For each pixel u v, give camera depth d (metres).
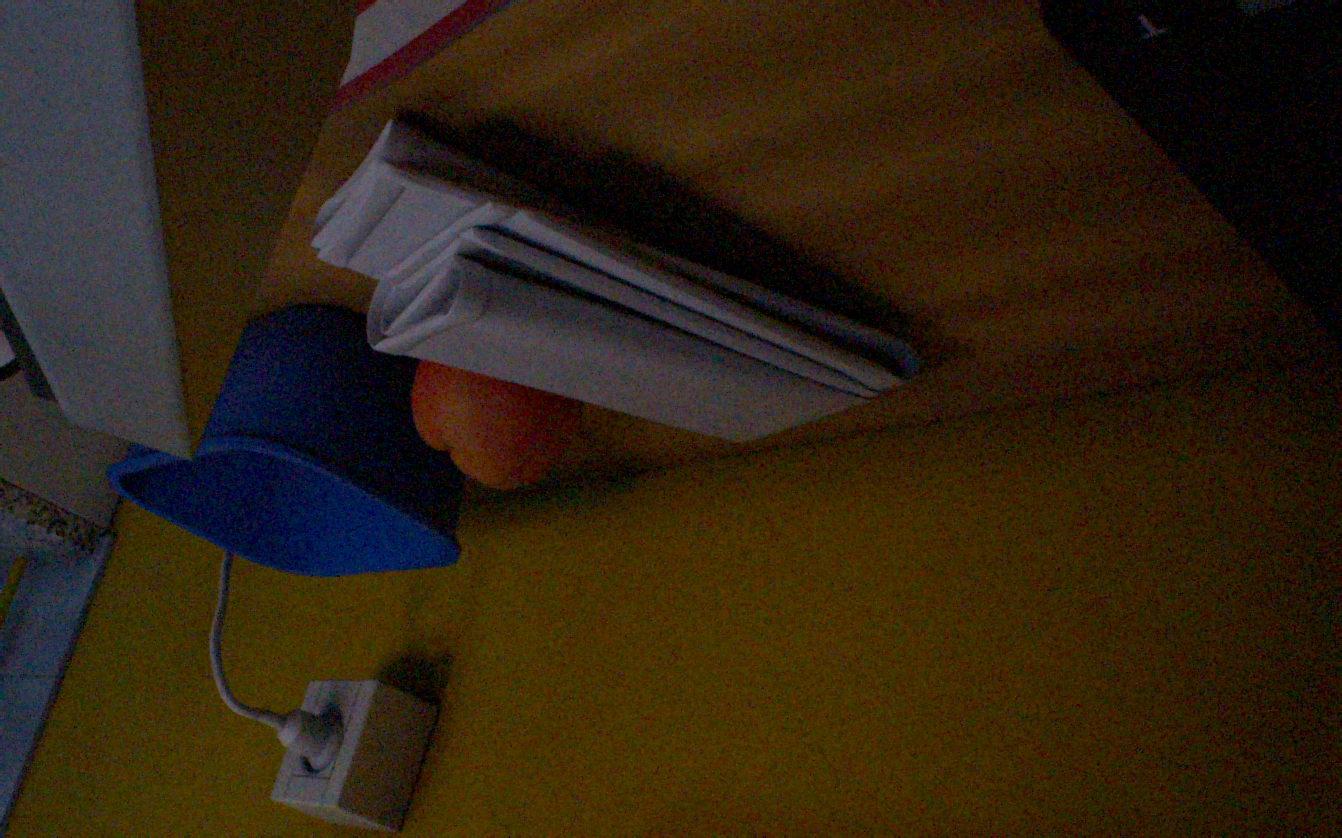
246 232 0.058
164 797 1.204
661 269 0.591
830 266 0.613
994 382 0.653
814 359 0.633
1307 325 0.532
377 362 0.795
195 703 1.231
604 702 0.822
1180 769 0.531
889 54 0.482
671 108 0.550
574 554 0.902
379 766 0.919
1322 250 0.462
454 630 0.972
